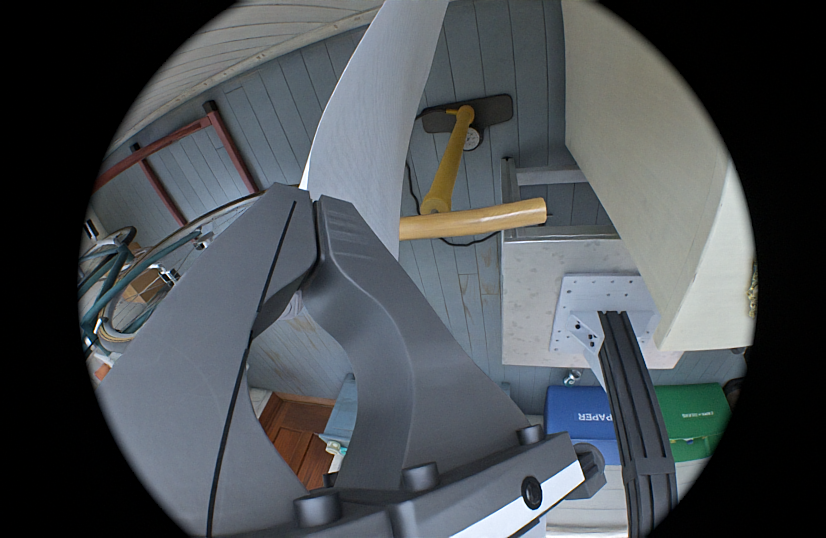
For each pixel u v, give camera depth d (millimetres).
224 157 1052
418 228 348
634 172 352
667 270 288
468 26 663
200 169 1108
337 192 124
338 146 112
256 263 51
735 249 195
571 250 522
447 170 446
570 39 548
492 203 985
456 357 65
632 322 553
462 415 57
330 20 596
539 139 819
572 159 835
